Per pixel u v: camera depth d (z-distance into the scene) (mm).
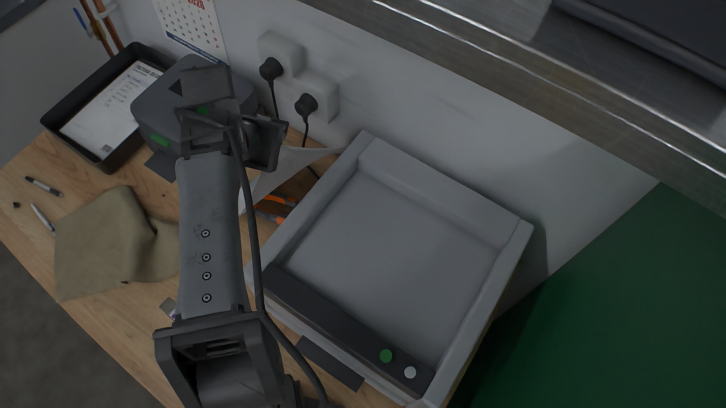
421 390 562
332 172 727
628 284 455
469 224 698
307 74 797
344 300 655
